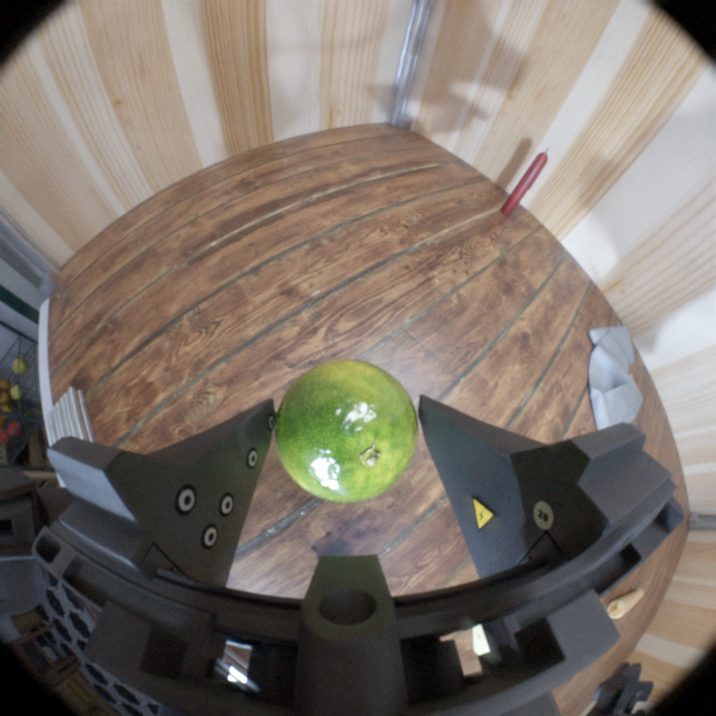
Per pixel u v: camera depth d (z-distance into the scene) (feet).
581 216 0.894
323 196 0.923
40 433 1.934
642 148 0.374
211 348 0.645
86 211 0.618
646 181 0.459
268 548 0.483
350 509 0.548
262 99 0.811
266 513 0.517
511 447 0.179
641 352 0.908
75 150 0.361
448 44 0.661
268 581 0.446
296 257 0.788
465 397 0.686
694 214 0.308
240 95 0.723
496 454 0.178
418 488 0.583
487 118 0.929
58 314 0.586
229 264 0.751
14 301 0.943
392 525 0.542
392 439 0.280
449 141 1.241
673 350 0.688
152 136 0.615
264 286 0.735
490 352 0.751
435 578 0.491
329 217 0.876
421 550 0.521
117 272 0.692
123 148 0.550
